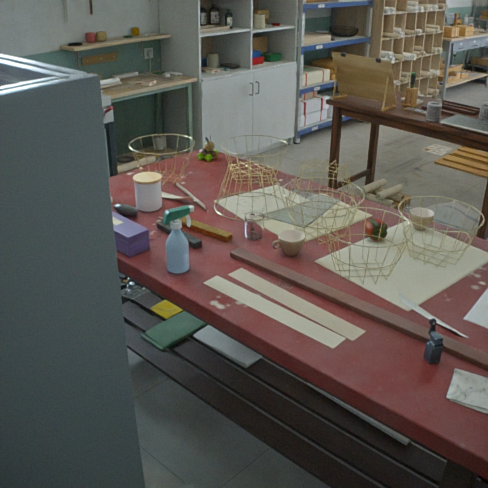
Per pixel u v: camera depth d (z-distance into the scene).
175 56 4.547
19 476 0.863
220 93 4.635
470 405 1.306
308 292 1.748
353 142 5.664
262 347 1.555
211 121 4.668
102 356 0.913
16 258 0.742
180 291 1.747
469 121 3.371
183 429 2.308
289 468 2.133
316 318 1.626
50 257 0.781
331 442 1.968
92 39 4.061
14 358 0.789
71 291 0.827
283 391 2.202
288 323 1.604
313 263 1.904
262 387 2.221
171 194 2.408
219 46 4.978
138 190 2.218
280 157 5.235
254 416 2.081
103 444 0.981
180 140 4.855
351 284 1.789
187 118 4.538
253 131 5.080
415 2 6.009
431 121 3.402
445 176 4.878
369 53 6.022
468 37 7.195
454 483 1.333
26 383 0.818
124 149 4.722
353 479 1.821
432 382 1.384
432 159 5.263
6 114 0.667
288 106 5.318
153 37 4.312
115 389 0.959
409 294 1.739
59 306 0.819
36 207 0.740
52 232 0.771
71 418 0.906
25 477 0.872
